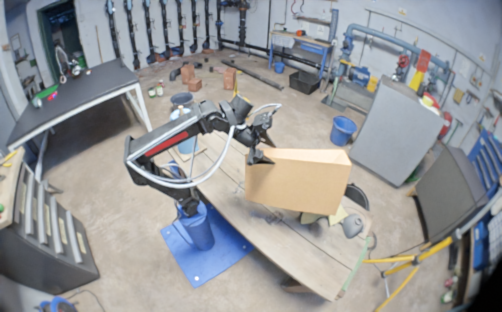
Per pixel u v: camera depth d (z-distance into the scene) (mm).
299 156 526
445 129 1362
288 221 639
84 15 2277
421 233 670
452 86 1208
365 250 494
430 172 794
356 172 1401
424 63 1033
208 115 414
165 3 3147
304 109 2339
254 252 918
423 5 1187
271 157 509
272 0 3418
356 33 2427
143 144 385
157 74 3429
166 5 3461
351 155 1484
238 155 966
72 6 3429
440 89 1442
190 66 2901
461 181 397
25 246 210
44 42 2070
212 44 4953
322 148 1705
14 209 235
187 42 4360
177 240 958
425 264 417
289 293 658
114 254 787
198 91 2743
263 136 549
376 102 1134
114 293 548
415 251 573
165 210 1154
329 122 2088
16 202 264
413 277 399
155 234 983
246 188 571
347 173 413
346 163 424
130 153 374
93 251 750
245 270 816
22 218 269
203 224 664
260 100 2520
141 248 876
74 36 4021
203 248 869
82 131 1854
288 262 491
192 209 595
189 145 913
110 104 2439
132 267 745
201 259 863
